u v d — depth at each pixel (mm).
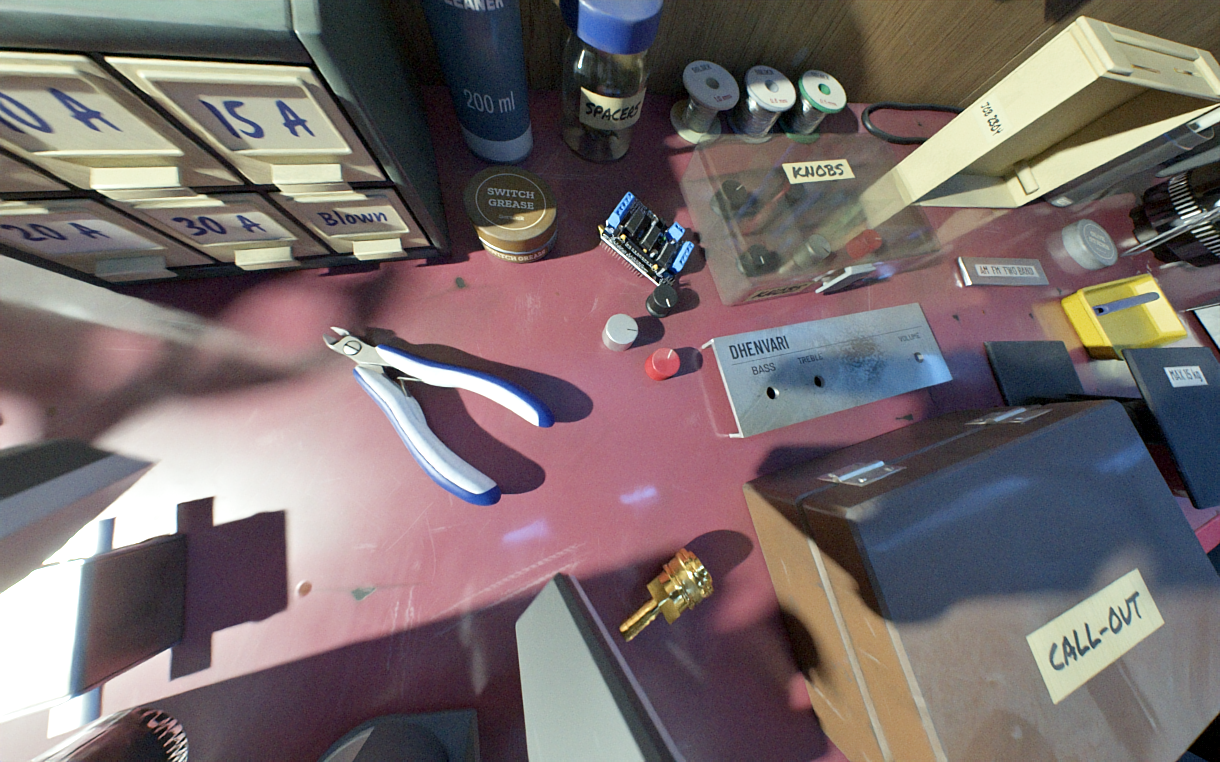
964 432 178
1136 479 157
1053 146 297
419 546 148
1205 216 322
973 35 274
